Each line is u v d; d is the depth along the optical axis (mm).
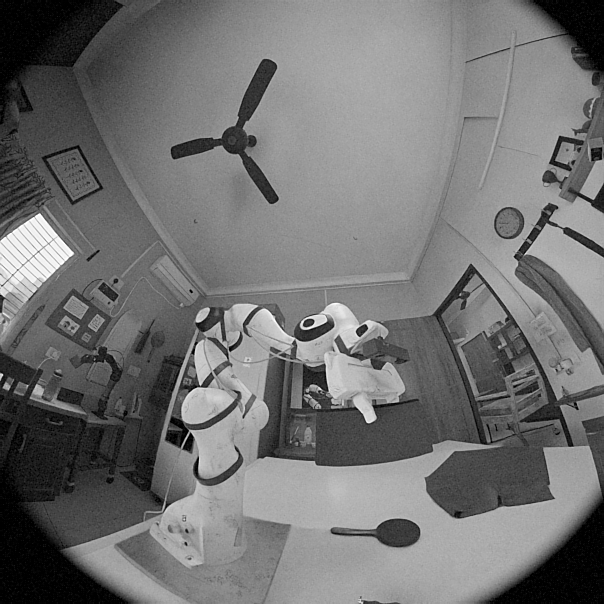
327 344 377
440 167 1134
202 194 1455
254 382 1109
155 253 1661
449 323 3666
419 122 877
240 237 1926
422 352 1415
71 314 615
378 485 356
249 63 587
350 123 988
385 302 2108
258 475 459
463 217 1072
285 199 1568
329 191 1495
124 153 890
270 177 1384
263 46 490
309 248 2063
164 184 1287
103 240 944
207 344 457
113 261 1077
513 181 505
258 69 483
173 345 1839
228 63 558
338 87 762
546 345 386
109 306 973
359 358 313
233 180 1379
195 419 207
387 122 937
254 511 222
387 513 195
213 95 743
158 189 1315
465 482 200
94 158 635
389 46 439
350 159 1236
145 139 868
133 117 660
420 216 1610
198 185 1371
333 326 368
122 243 1175
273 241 1983
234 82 692
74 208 590
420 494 236
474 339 2690
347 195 1517
